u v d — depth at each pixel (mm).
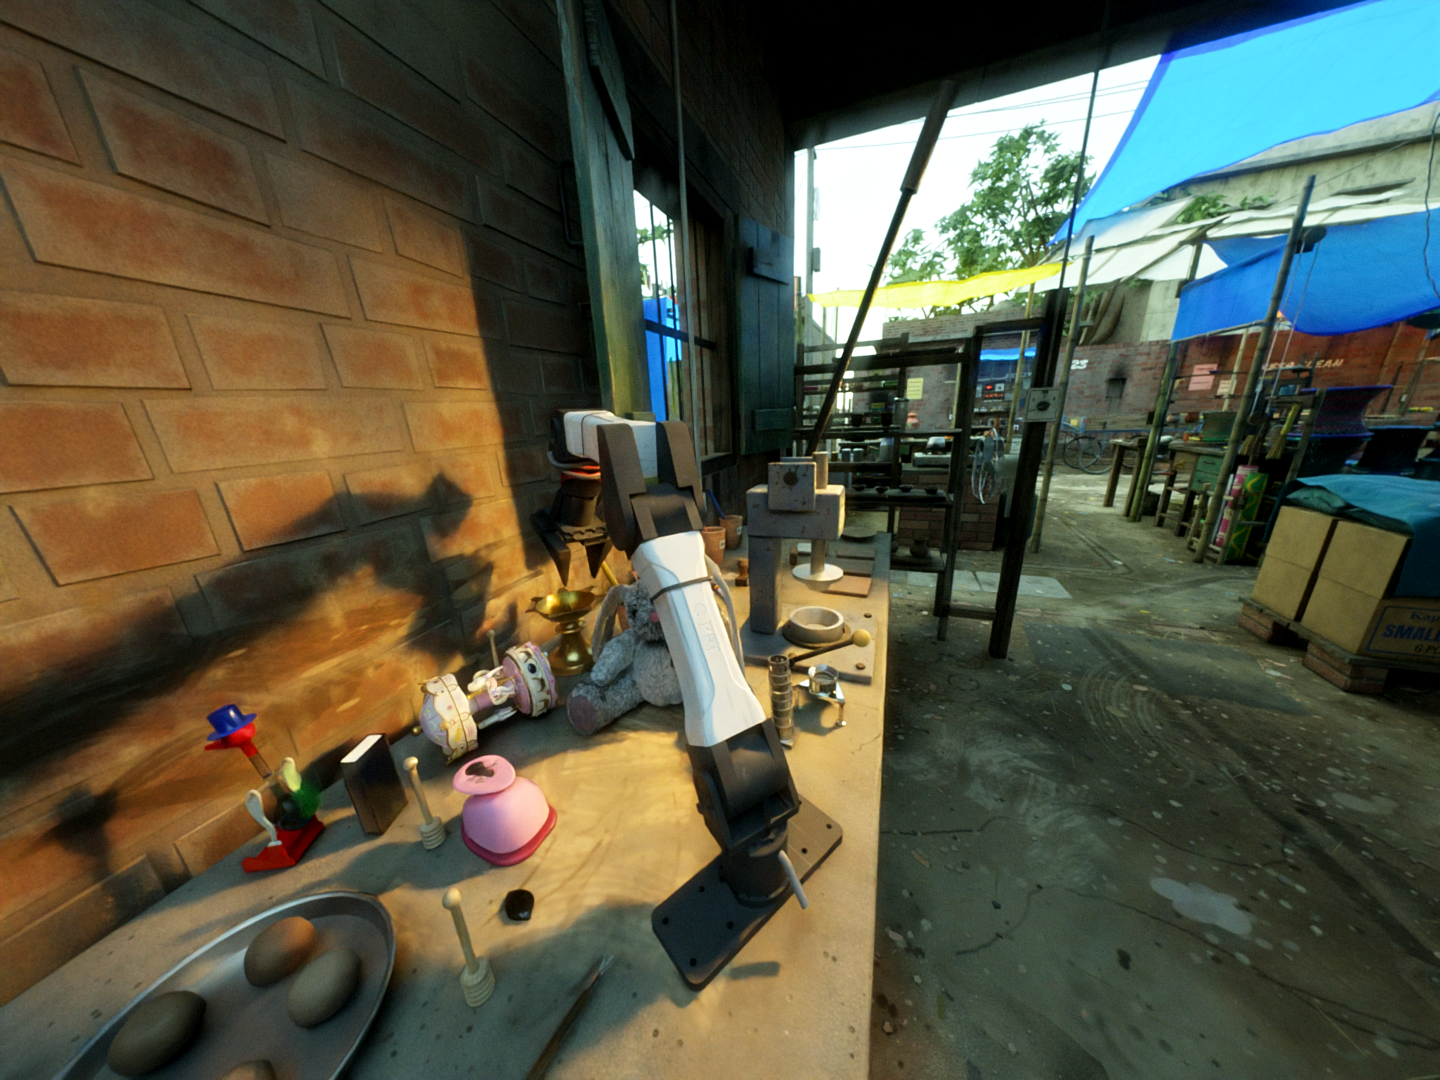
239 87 458
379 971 361
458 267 696
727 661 409
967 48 2007
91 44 375
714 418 1920
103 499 397
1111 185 2943
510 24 753
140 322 408
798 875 412
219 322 457
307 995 321
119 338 398
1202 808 1388
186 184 429
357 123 557
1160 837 1304
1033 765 1582
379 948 377
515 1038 320
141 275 408
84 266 379
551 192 863
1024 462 1966
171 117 417
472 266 718
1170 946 1046
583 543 695
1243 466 3254
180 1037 313
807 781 530
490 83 726
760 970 352
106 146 386
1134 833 1320
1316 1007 930
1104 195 3048
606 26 819
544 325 870
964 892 1182
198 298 443
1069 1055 880
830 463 4213
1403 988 954
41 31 353
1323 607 1996
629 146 905
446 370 689
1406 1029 893
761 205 2078
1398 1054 861
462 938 324
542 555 909
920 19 2036
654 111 1176
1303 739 1641
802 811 478
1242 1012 929
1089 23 1852
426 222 645
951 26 2005
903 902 1165
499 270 766
